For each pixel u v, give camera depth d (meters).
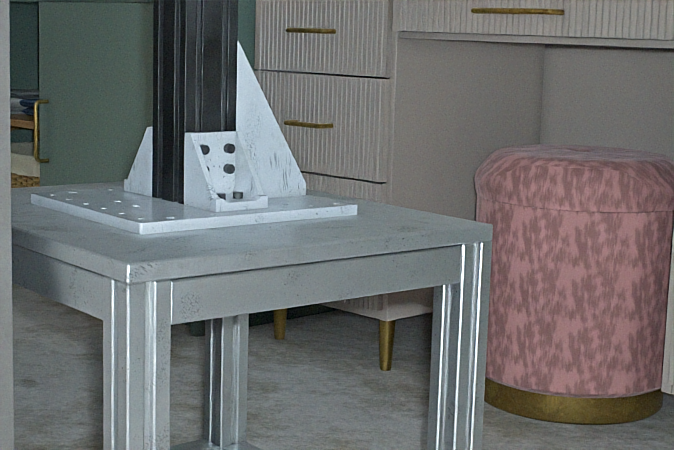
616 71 2.472
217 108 1.218
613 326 2.075
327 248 1.079
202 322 2.644
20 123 3.092
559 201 2.050
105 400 1.000
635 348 2.094
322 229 1.147
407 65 2.303
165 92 1.220
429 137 2.373
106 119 2.769
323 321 2.815
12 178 3.274
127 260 0.969
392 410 2.171
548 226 2.068
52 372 2.340
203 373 2.366
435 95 2.369
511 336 2.130
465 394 1.216
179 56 1.195
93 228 1.114
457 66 2.403
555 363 2.092
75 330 2.664
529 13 1.992
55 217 1.170
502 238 2.130
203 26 1.195
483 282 1.210
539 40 2.053
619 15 1.914
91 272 1.009
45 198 1.229
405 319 2.859
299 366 2.436
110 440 0.998
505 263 2.128
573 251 2.059
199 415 2.111
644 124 2.438
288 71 2.597
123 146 2.731
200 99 1.207
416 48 2.314
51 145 2.942
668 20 1.855
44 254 1.080
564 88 2.565
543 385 2.107
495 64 2.484
